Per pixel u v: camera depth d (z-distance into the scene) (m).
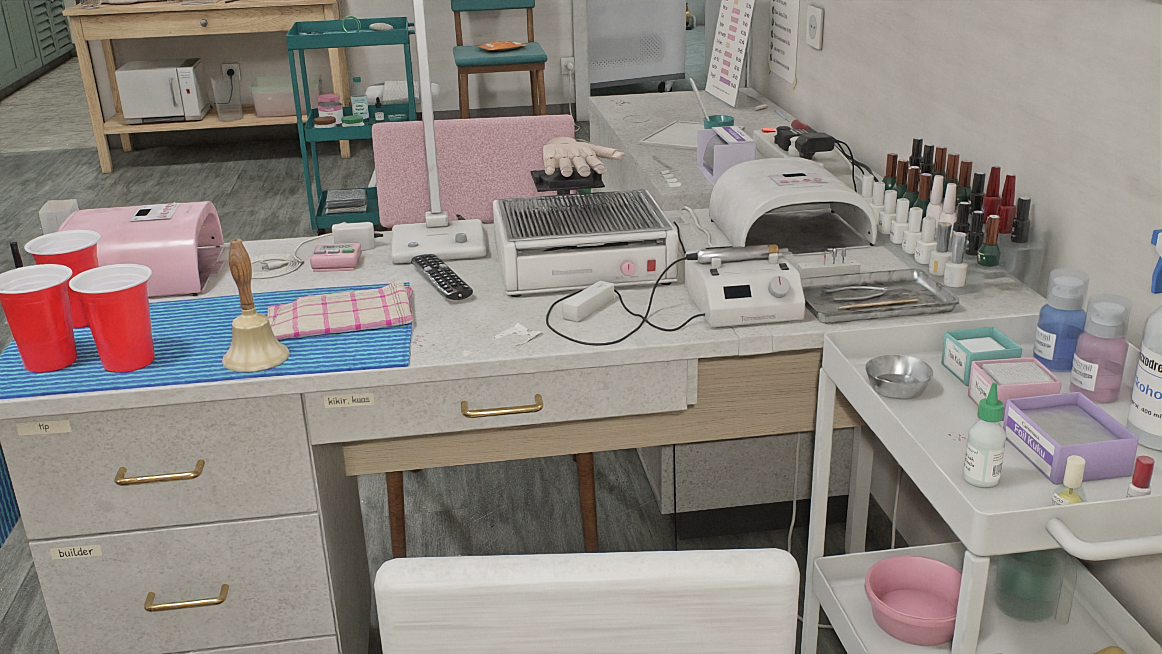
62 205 3.835
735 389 1.856
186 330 1.473
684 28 6.269
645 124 2.512
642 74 6.267
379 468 1.817
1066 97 1.451
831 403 1.396
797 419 1.898
